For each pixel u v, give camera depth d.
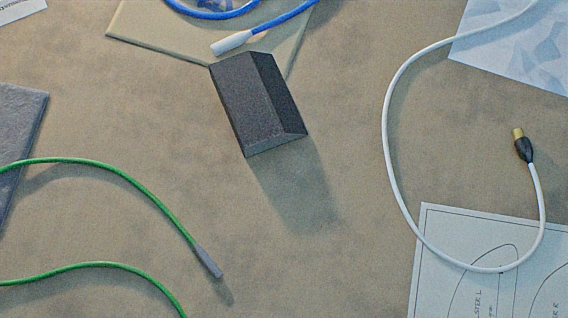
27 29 0.924
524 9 0.921
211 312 0.802
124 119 0.881
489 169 0.856
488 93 0.888
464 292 0.807
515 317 0.797
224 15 0.919
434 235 0.829
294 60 0.906
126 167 0.860
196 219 0.838
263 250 0.825
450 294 0.806
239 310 0.803
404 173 0.855
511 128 0.873
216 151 0.866
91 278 0.816
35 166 0.862
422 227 0.832
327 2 0.933
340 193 0.847
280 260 0.821
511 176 0.852
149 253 0.825
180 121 0.879
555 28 0.918
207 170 0.858
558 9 0.927
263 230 0.833
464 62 0.903
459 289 0.808
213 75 0.870
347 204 0.843
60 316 0.802
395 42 0.913
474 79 0.895
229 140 0.871
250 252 0.825
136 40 0.915
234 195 0.847
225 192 0.849
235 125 0.848
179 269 0.819
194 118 0.881
